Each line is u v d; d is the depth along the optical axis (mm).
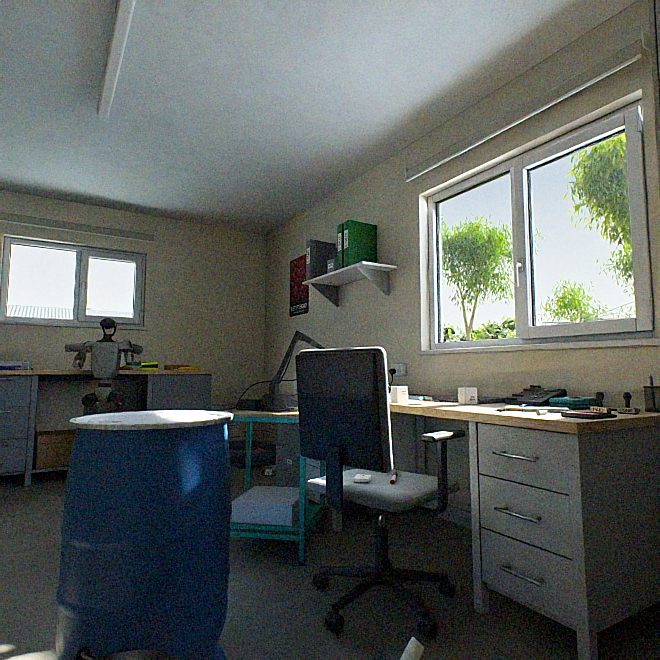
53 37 2277
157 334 4760
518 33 2238
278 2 2052
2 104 2849
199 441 1302
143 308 4781
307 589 1920
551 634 1604
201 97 2758
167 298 4840
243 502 2295
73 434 3855
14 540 2486
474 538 1762
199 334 4982
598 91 2169
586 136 2260
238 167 3696
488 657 1473
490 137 2600
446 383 2888
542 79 2424
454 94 2723
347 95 2732
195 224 5057
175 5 2072
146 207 4606
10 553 2310
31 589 1930
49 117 2988
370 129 3113
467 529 2653
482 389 2648
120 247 4645
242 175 3846
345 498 1717
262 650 1504
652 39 341
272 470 3991
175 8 2089
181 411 1648
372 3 2056
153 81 2610
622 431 1605
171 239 4911
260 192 4208
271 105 2836
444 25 2185
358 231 3480
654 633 1618
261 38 2271
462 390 2144
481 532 1736
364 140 3260
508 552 1633
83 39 2288
